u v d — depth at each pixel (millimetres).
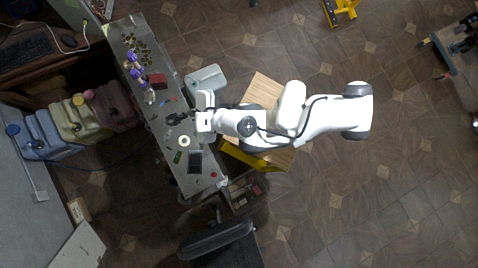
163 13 2291
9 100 1695
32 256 1359
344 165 2334
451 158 2521
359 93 838
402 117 2507
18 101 1753
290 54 2424
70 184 1961
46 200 1658
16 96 1728
